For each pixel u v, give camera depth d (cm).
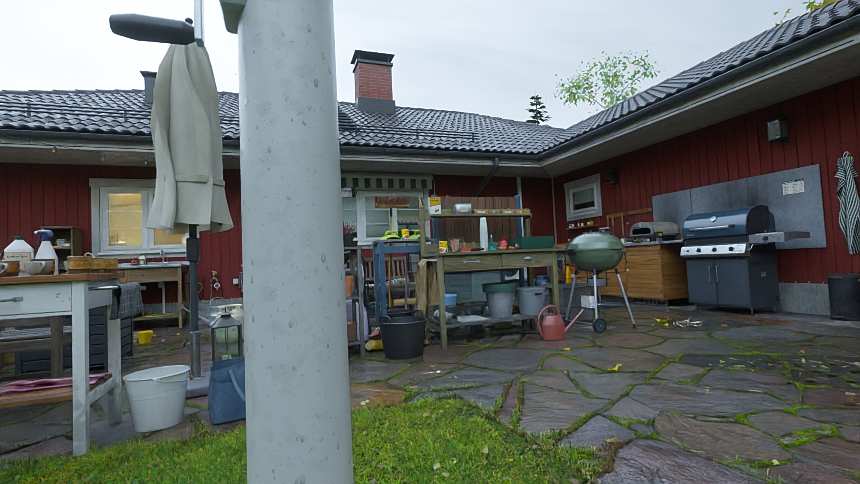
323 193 45.2
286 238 43.0
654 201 661.6
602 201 769.6
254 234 43.6
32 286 181.9
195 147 277.7
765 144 511.8
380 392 255.2
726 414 196.9
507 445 174.9
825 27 369.6
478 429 188.6
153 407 208.5
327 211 45.5
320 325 43.9
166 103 278.8
